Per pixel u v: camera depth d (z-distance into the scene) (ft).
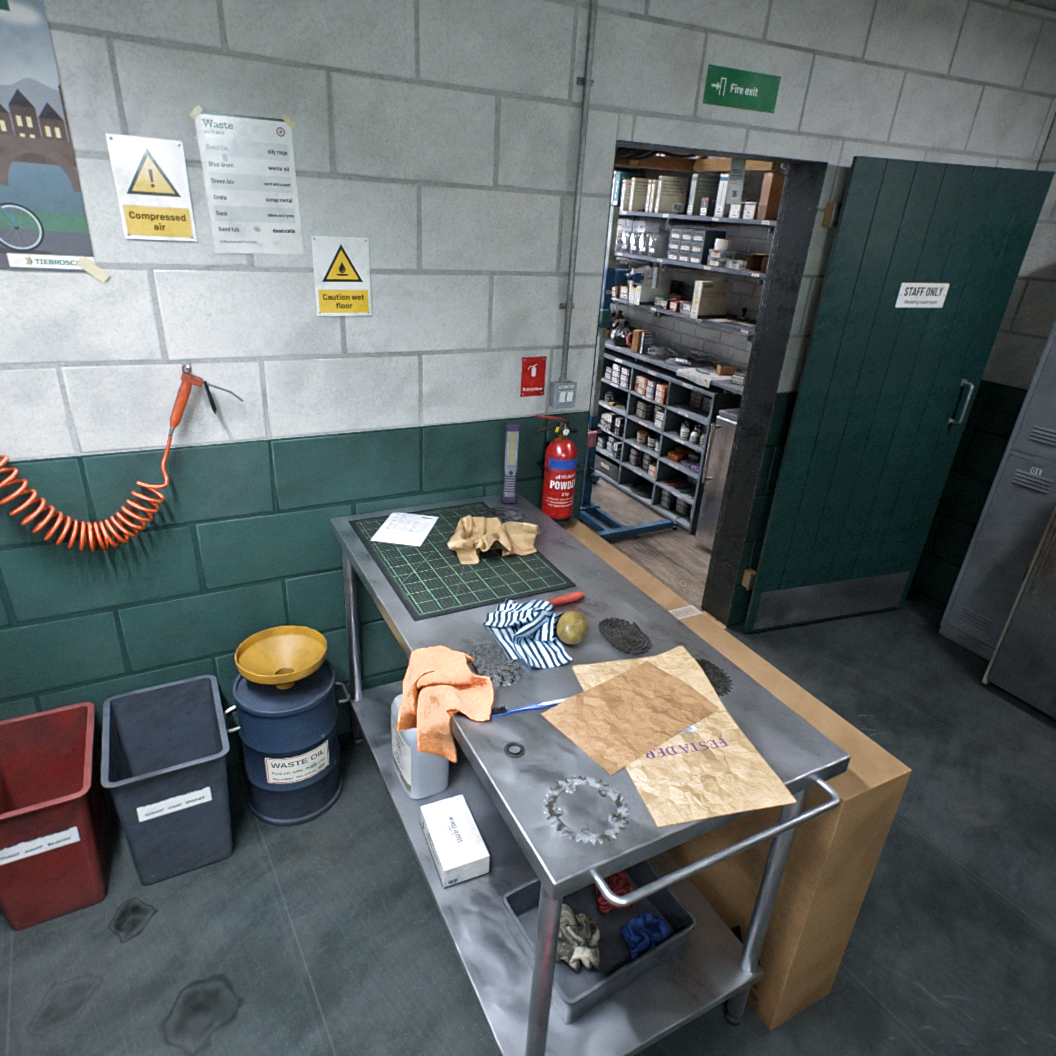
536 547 6.703
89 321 5.469
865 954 6.196
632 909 5.715
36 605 6.120
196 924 6.082
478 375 7.175
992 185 8.715
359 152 5.856
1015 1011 5.857
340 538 6.706
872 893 6.750
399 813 6.457
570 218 6.956
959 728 9.032
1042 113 9.486
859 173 8.032
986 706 9.482
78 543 6.072
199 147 5.345
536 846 3.600
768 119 7.559
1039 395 9.334
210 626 6.930
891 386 9.545
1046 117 9.556
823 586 10.791
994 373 10.709
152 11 4.935
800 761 4.279
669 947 5.273
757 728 4.526
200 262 5.649
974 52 8.514
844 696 9.478
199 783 6.138
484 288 6.835
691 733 4.435
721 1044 5.461
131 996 5.542
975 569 10.404
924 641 10.853
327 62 5.509
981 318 9.568
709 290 12.619
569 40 6.287
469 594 5.812
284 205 5.754
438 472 7.414
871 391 9.463
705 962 5.367
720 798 3.962
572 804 3.863
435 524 7.013
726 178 11.820
